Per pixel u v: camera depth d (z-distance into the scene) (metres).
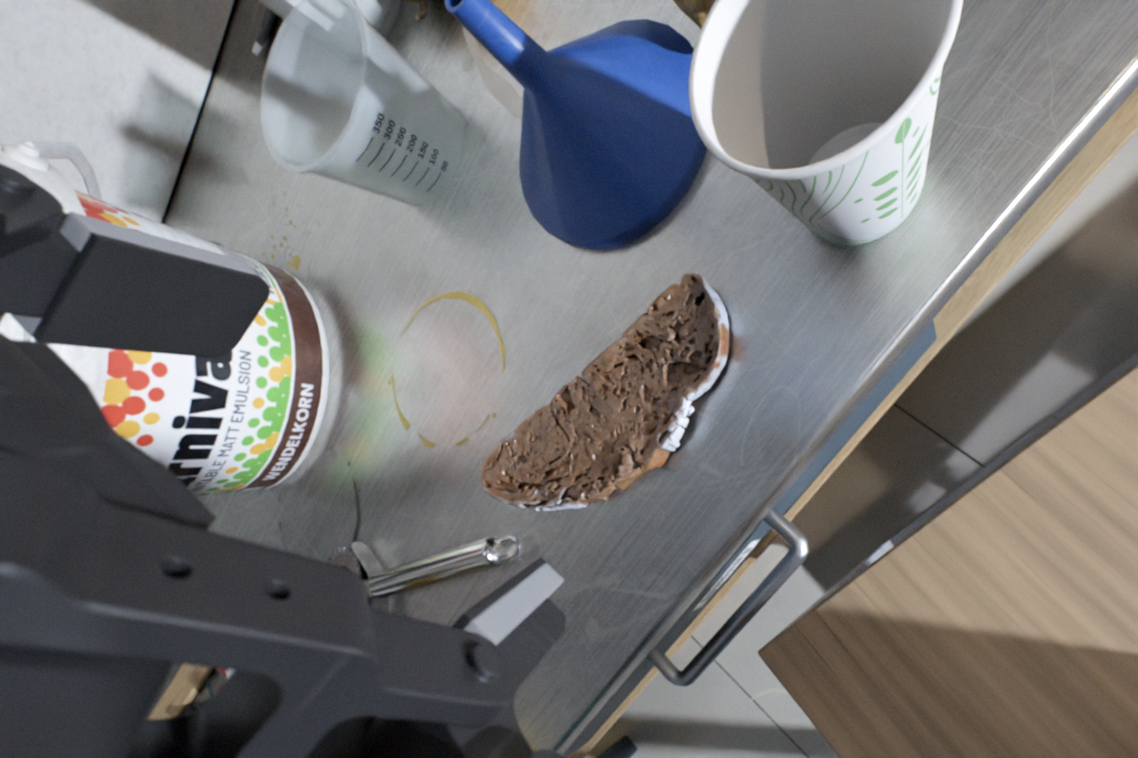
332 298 0.480
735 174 0.313
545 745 0.371
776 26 0.221
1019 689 0.350
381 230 0.452
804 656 0.411
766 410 0.304
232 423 0.421
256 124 0.536
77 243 0.100
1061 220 0.958
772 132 0.258
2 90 0.495
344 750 0.081
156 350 0.123
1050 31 0.249
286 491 0.509
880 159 0.197
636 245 0.342
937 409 1.040
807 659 0.410
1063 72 0.246
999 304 0.997
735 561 0.435
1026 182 0.252
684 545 0.326
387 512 0.445
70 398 0.071
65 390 0.071
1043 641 0.345
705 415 0.321
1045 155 0.248
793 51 0.233
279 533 0.514
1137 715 0.325
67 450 0.064
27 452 0.061
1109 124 0.777
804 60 0.239
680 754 1.275
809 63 0.241
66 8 0.489
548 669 0.370
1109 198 0.931
